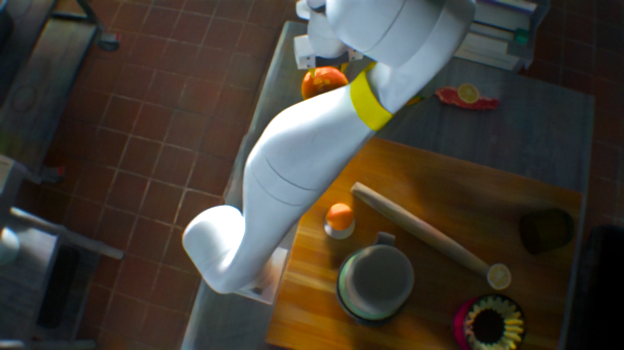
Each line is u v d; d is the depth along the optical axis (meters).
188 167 2.027
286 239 1.006
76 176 2.030
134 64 2.173
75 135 2.083
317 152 0.489
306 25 1.144
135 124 2.089
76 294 1.653
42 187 2.022
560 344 0.929
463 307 0.906
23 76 1.952
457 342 0.900
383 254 0.637
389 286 0.625
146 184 2.012
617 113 2.046
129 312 1.867
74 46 1.982
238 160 1.169
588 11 2.196
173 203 1.986
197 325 0.962
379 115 0.454
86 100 2.130
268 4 2.236
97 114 2.108
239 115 2.085
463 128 1.062
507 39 1.007
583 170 1.028
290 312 0.925
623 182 1.957
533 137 1.053
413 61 0.402
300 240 0.963
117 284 1.899
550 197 0.972
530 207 0.967
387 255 0.636
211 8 2.240
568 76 2.100
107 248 1.767
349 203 0.980
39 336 1.610
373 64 0.498
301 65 0.890
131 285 1.897
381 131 1.065
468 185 0.984
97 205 1.992
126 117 2.099
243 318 0.964
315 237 0.963
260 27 2.202
